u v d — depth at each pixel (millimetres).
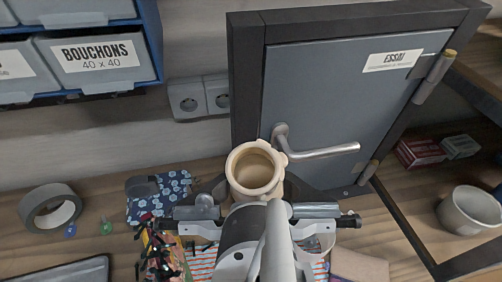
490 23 570
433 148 736
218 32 473
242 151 299
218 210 220
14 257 546
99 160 657
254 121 403
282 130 423
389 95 431
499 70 435
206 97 518
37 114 516
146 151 672
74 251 557
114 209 626
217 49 499
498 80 413
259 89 356
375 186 746
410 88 430
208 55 505
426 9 327
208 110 545
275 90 364
